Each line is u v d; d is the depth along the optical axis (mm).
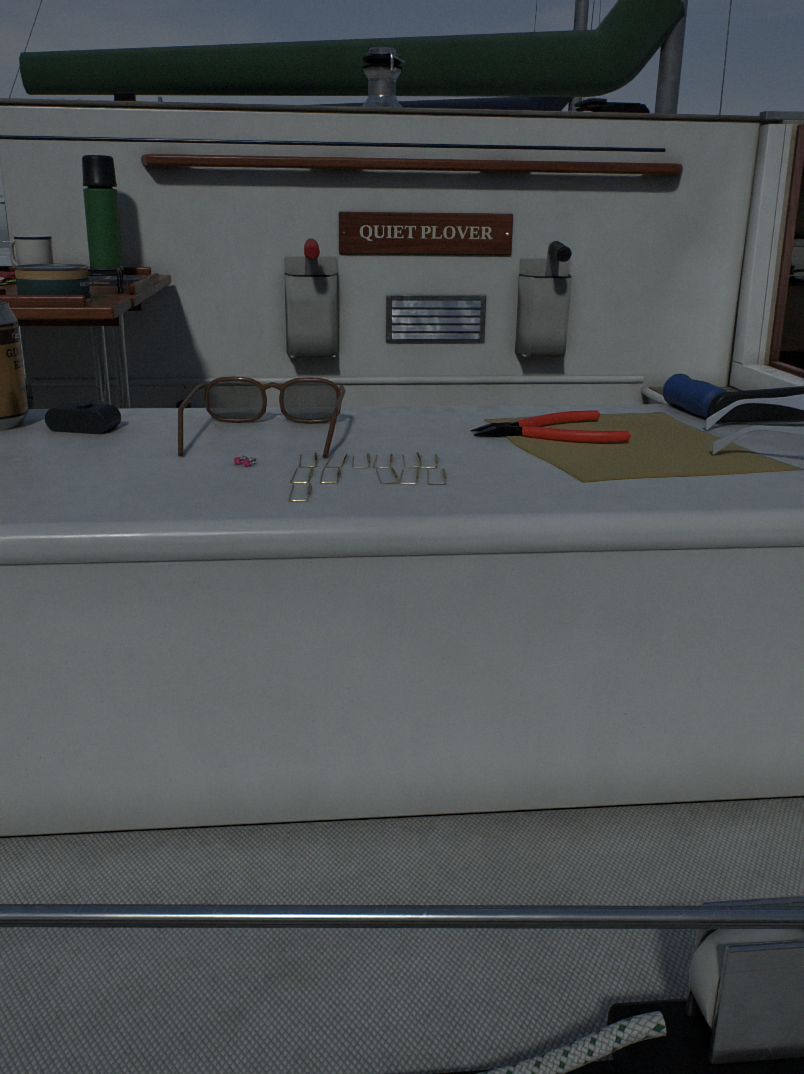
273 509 681
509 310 2475
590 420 973
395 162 2279
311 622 687
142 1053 540
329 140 2296
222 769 720
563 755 747
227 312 2406
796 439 909
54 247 2314
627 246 2451
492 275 2441
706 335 2550
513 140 2338
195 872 687
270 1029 557
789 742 764
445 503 700
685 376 1043
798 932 494
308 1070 531
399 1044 548
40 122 2221
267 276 2387
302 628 688
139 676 688
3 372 883
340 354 2469
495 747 738
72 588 660
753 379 2460
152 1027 557
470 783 747
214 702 701
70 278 1622
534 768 748
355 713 716
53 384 2416
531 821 748
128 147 2257
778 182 2394
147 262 2347
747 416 968
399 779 739
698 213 2442
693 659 729
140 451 834
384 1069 532
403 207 2365
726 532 688
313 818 743
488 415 996
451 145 2326
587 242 2438
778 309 2494
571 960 611
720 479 771
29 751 699
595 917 206
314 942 623
